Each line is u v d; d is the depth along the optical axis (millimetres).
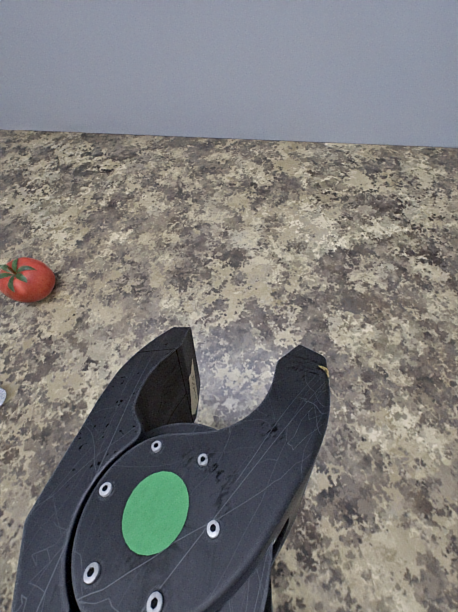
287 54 319
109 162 418
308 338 263
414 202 340
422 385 236
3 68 386
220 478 68
